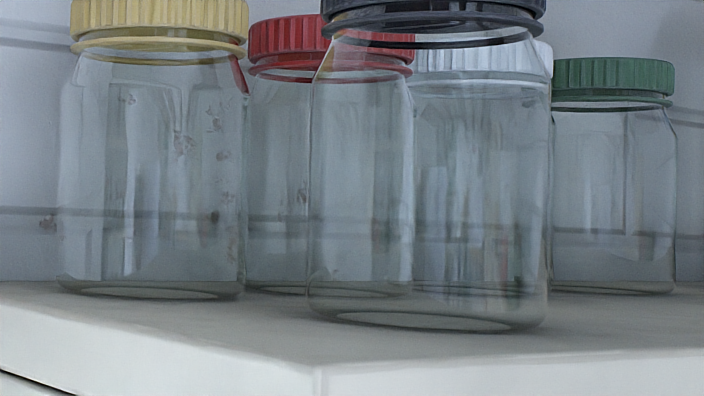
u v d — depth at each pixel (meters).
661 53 0.646
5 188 0.439
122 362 0.295
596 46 0.617
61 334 0.324
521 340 0.290
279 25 0.422
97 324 0.307
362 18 0.317
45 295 0.373
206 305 0.358
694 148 0.660
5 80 0.440
